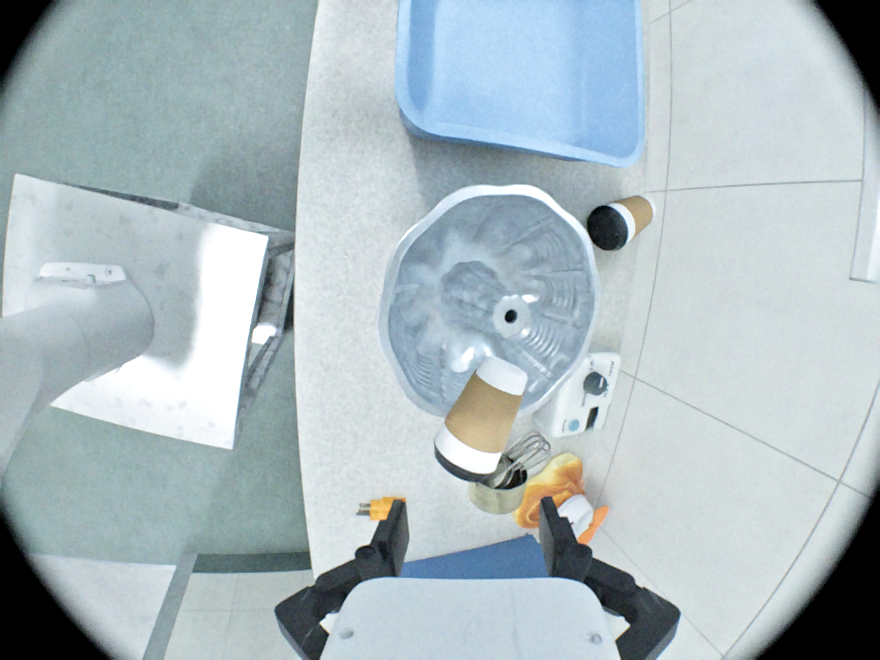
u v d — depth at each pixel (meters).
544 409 0.446
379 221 0.367
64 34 0.716
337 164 0.341
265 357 0.853
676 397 0.410
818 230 0.243
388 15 0.320
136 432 1.063
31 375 0.221
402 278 0.328
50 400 0.250
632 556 0.437
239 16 0.903
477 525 0.506
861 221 0.203
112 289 0.379
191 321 0.464
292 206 1.100
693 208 0.392
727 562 0.294
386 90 0.339
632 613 0.096
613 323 0.500
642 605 0.095
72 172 0.836
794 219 0.267
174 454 1.124
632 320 0.498
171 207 0.847
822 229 0.239
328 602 0.116
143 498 1.109
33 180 0.343
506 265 0.411
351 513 0.431
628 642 0.081
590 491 0.553
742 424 0.315
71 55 0.745
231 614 0.993
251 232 0.469
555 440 0.514
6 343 0.210
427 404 0.315
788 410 0.266
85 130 0.823
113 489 1.061
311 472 0.401
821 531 0.207
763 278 0.303
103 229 0.396
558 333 0.391
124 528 1.099
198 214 0.888
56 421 0.947
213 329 0.477
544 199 0.309
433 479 0.458
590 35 0.377
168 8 0.820
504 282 0.416
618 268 0.481
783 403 0.272
